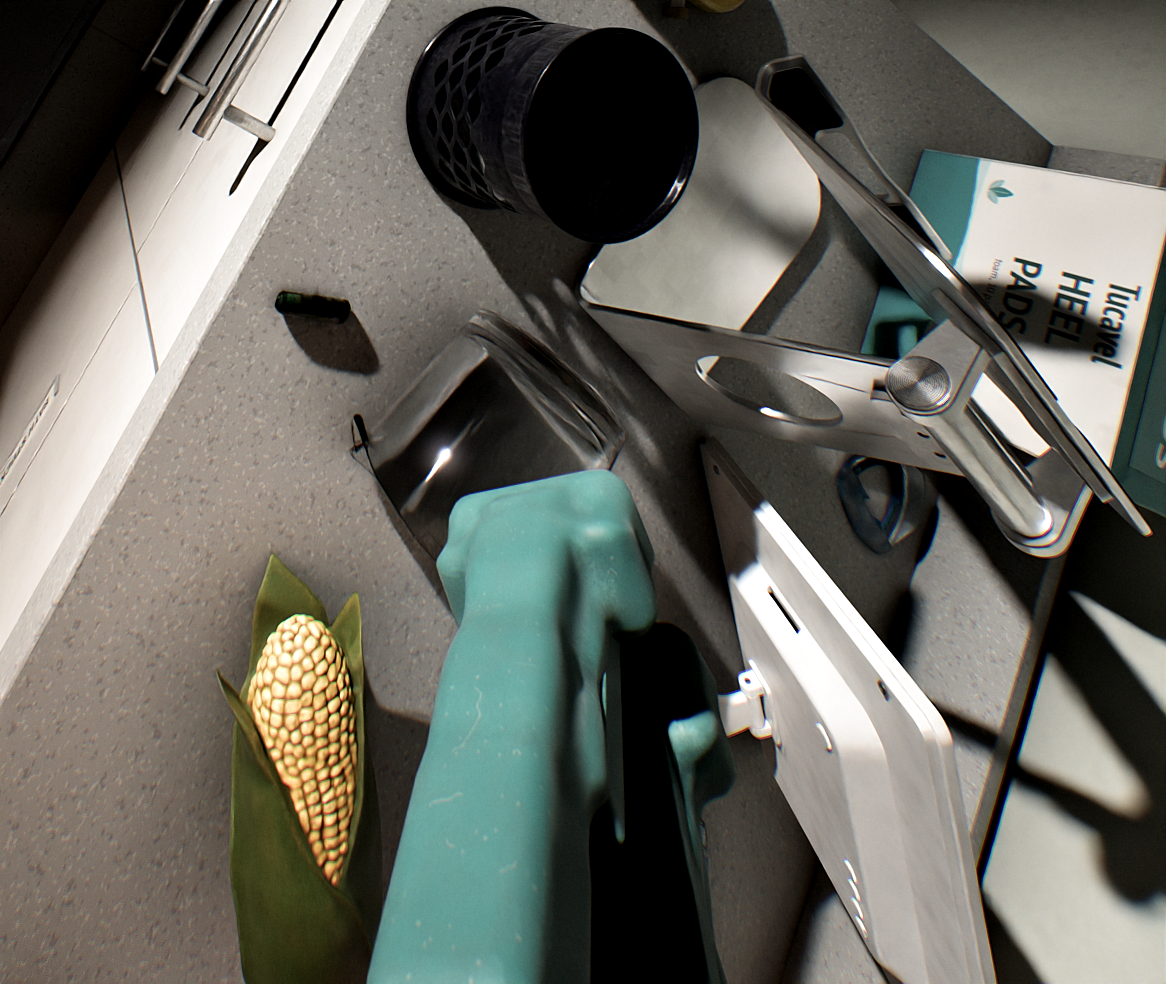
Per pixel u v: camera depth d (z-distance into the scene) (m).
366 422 0.333
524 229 0.365
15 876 0.279
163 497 0.300
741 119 0.411
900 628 0.457
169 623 0.301
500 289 0.359
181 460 0.303
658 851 0.091
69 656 0.287
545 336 0.368
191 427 0.305
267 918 0.262
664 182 0.292
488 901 0.058
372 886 0.274
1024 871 0.390
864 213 0.297
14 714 0.279
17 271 1.073
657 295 0.388
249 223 0.331
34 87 0.860
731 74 0.416
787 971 0.419
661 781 0.097
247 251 0.315
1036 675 0.422
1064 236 0.392
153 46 0.906
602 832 0.076
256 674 0.287
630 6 0.391
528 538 0.098
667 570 0.395
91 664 0.290
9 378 0.738
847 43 0.451
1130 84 0.534
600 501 0.106
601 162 0.281
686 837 0.093
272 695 0.275
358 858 0.269
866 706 0.284
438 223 0.347
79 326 0.600
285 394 0.319
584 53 0.278
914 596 0.460
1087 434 0.351
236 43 0.691
